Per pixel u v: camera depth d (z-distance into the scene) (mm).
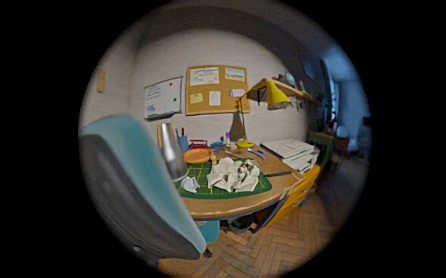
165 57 371
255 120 649
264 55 508
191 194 184
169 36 288
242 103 587
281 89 478
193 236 54
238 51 473
